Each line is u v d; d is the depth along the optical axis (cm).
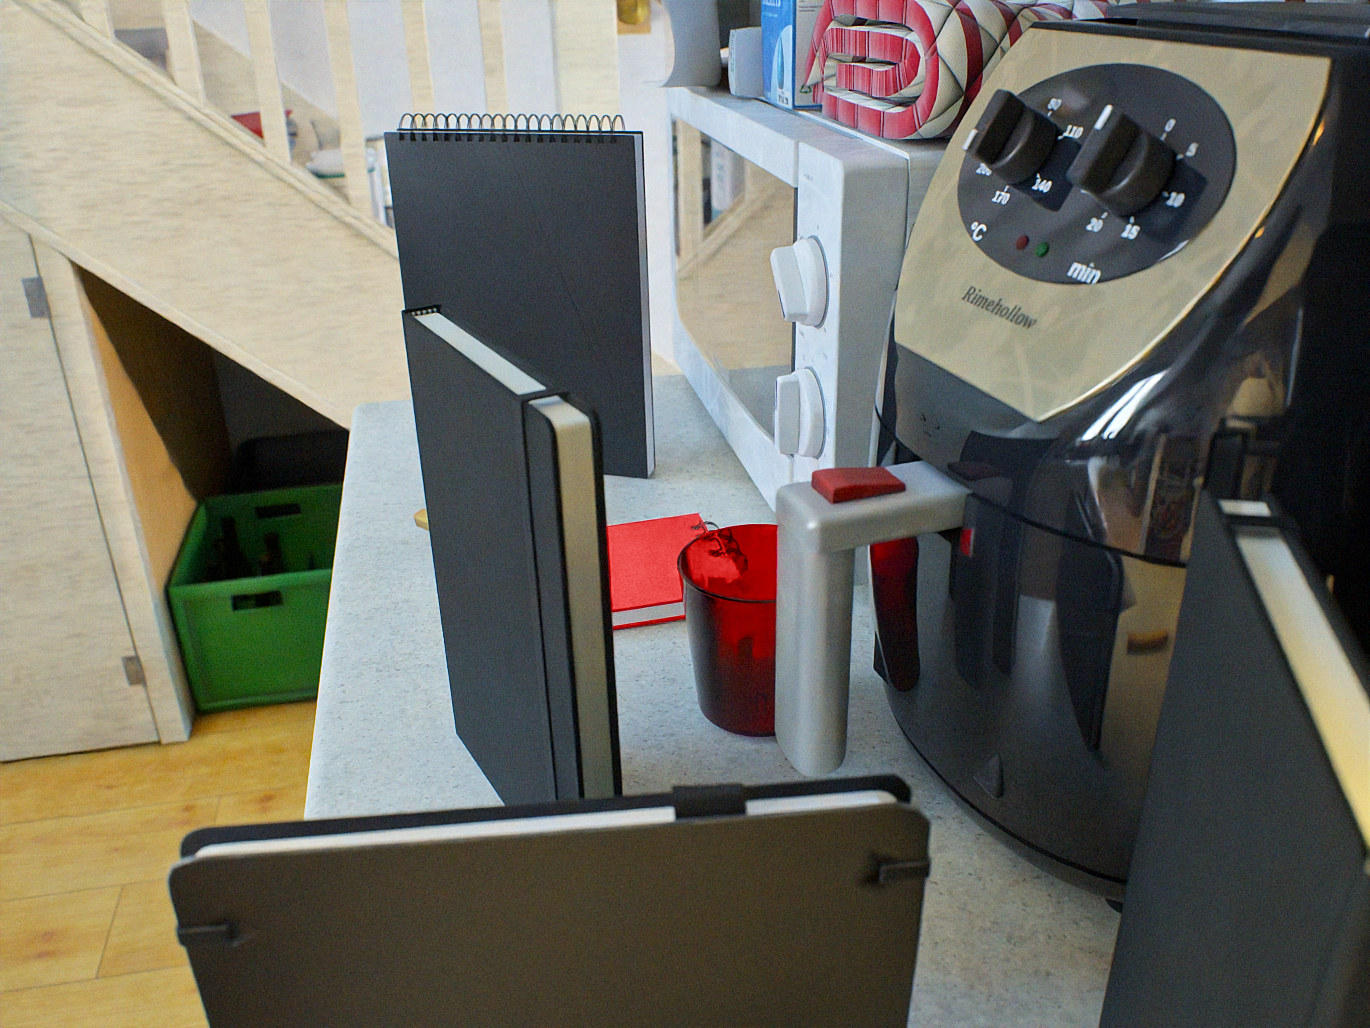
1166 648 37.7
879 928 34.8
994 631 42.1
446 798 53.7
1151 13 43.5
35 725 202.3
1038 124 41.8
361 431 95.4
